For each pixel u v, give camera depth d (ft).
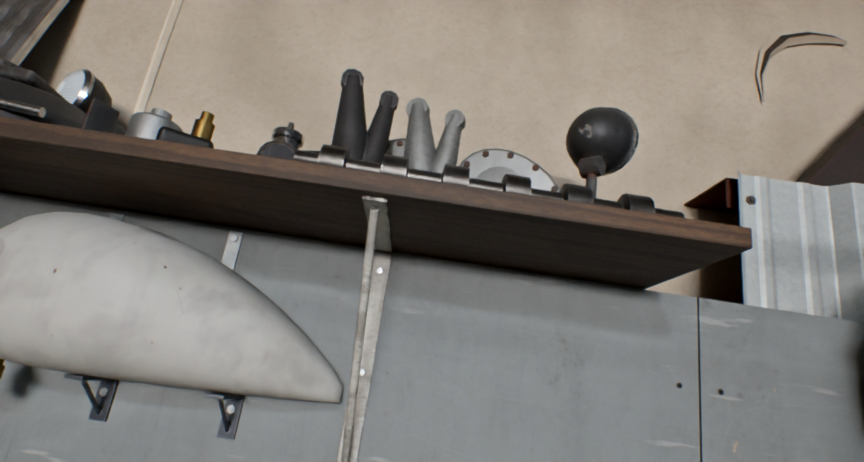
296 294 2.416
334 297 2.418
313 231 2.376
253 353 1.989
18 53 3.132
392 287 2.440
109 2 3.674
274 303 2.312
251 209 2.175
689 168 3.419
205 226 2.504
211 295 1.988
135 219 2.504
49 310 1.833
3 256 1.886
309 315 2.389
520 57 3.618
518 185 1.918
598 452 2.247
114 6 3.667
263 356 2.005
